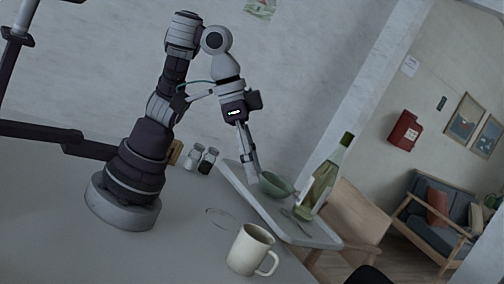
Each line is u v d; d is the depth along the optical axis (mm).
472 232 4466
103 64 2196
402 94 3558
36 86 2055
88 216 868
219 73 602
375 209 1544
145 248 875
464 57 3794
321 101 3119
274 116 2965
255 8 2490
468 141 4539
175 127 2613
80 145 843
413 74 3509
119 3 2081
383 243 4293
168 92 833
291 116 3043
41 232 736
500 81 4382
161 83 828
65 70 2101
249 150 615
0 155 875
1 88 664
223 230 1128
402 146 3695
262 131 2975
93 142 888
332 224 1677
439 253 3820
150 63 2333
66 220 813
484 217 5233
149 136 878
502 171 5586
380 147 3745
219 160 2908
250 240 940
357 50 3058
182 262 899
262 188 1447
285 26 2657
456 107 4111
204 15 2354
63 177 949
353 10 2862
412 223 4100
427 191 4167
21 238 689
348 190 1660
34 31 1919
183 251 940
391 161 3937
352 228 1600
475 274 2222
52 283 638
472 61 3897
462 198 4748
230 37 593
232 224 1187
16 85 1994
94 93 2246
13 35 628
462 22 3539
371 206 1561
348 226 1617
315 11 2713
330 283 1594
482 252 2225
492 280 2137
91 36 2089
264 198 1371
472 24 3630
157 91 852
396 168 4038
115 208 871
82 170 1026
